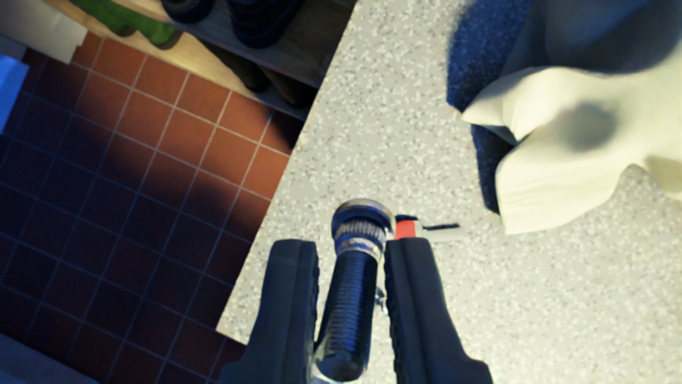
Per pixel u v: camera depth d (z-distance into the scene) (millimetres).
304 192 258
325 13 609
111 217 1199
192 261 1187
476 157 253
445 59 254
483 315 253
